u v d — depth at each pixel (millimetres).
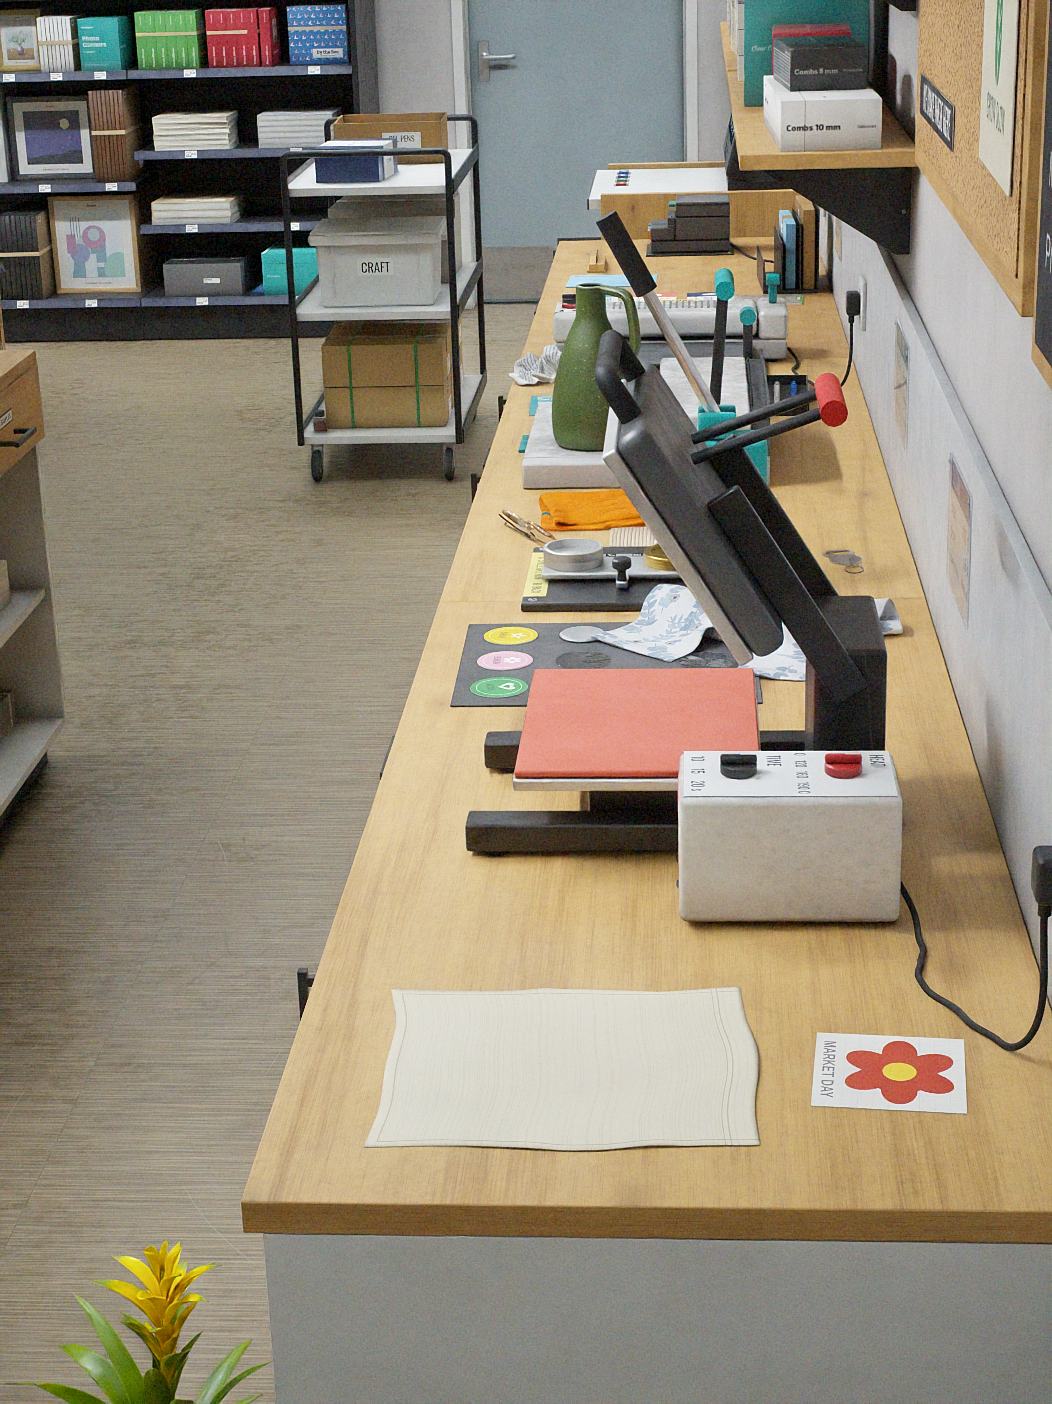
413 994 2029
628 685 2462
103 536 6731
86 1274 3227
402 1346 1762
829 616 2340
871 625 2309
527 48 9584
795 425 2214
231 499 7073
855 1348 1734
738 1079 1872
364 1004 2016
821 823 2088
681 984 2033
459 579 3175
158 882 4452
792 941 2105
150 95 9568
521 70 9616
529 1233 1720
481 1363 1762
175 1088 3706
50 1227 3341
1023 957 2062
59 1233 3326
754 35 3784
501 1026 1968
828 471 3653
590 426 3623
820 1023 1959
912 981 2025
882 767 2143
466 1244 1727
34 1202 3404
